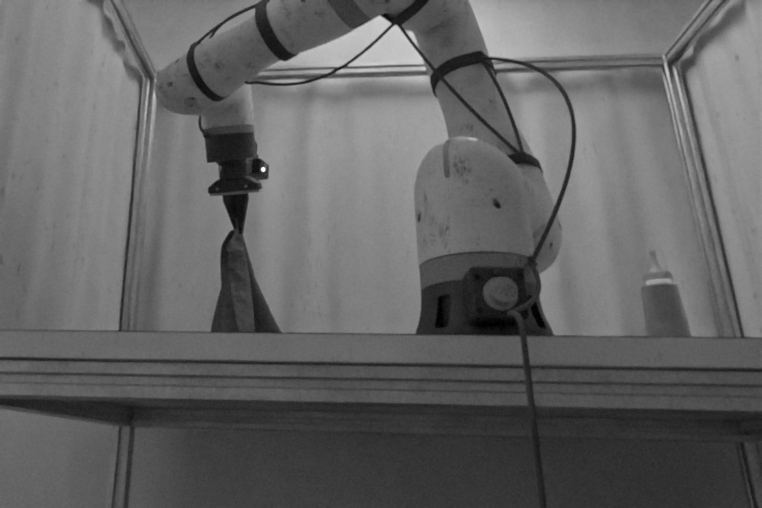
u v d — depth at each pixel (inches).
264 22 45.38
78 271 57.20
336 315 65.93
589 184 67.57
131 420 61.39
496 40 79.11
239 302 51.81
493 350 28.92
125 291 66.65
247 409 60.33
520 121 71.11
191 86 48.60
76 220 55.37
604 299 63.22
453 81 43.98
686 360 27.97
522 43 78.67
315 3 43.19
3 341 31.35
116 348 30.67
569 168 33.32
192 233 70.06
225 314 51.39
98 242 61.74
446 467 63.09
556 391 28.76
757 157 58.31
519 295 28.91
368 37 80.77
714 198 63.98
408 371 29.35
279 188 71.34
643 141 68.85
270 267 68.15
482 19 80.31
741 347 27.93
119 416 59.24
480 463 62.97
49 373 31.02
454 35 45.02
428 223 33.42
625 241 65.23
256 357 29.86
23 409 40.57
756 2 57.76
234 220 55.11
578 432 57.13
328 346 29.71
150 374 30.49
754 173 58.35
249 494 63.71
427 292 32.65
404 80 74.25
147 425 61.04
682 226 65.15
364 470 63.61
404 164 70.69
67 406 47.79
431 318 31.65
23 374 31.44
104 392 30.40
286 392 29.57
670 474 61.29
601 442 62.73
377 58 79.62
